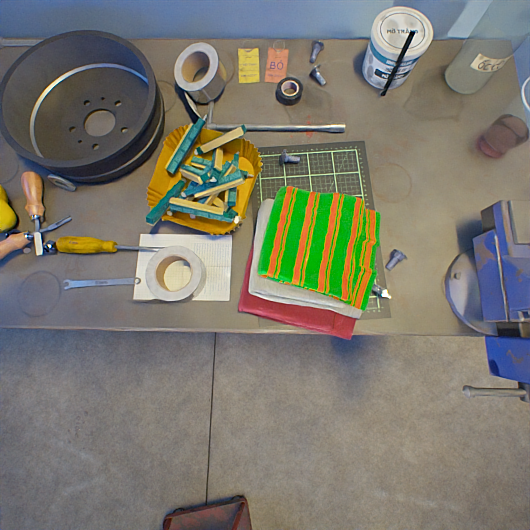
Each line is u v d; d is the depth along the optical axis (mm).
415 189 556
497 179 558
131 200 559
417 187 557
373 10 582
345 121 589
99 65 605
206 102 602
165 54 628
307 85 608
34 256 538
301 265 485
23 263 536
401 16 537
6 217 514
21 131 546
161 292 480
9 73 529
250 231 543
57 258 537
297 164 566
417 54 522
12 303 520
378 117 590
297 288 485
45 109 592
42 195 553
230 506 1130
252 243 538
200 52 560
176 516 1126
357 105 596
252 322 508
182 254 493
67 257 537
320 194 531
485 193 553
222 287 521
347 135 582
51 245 520
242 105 599
